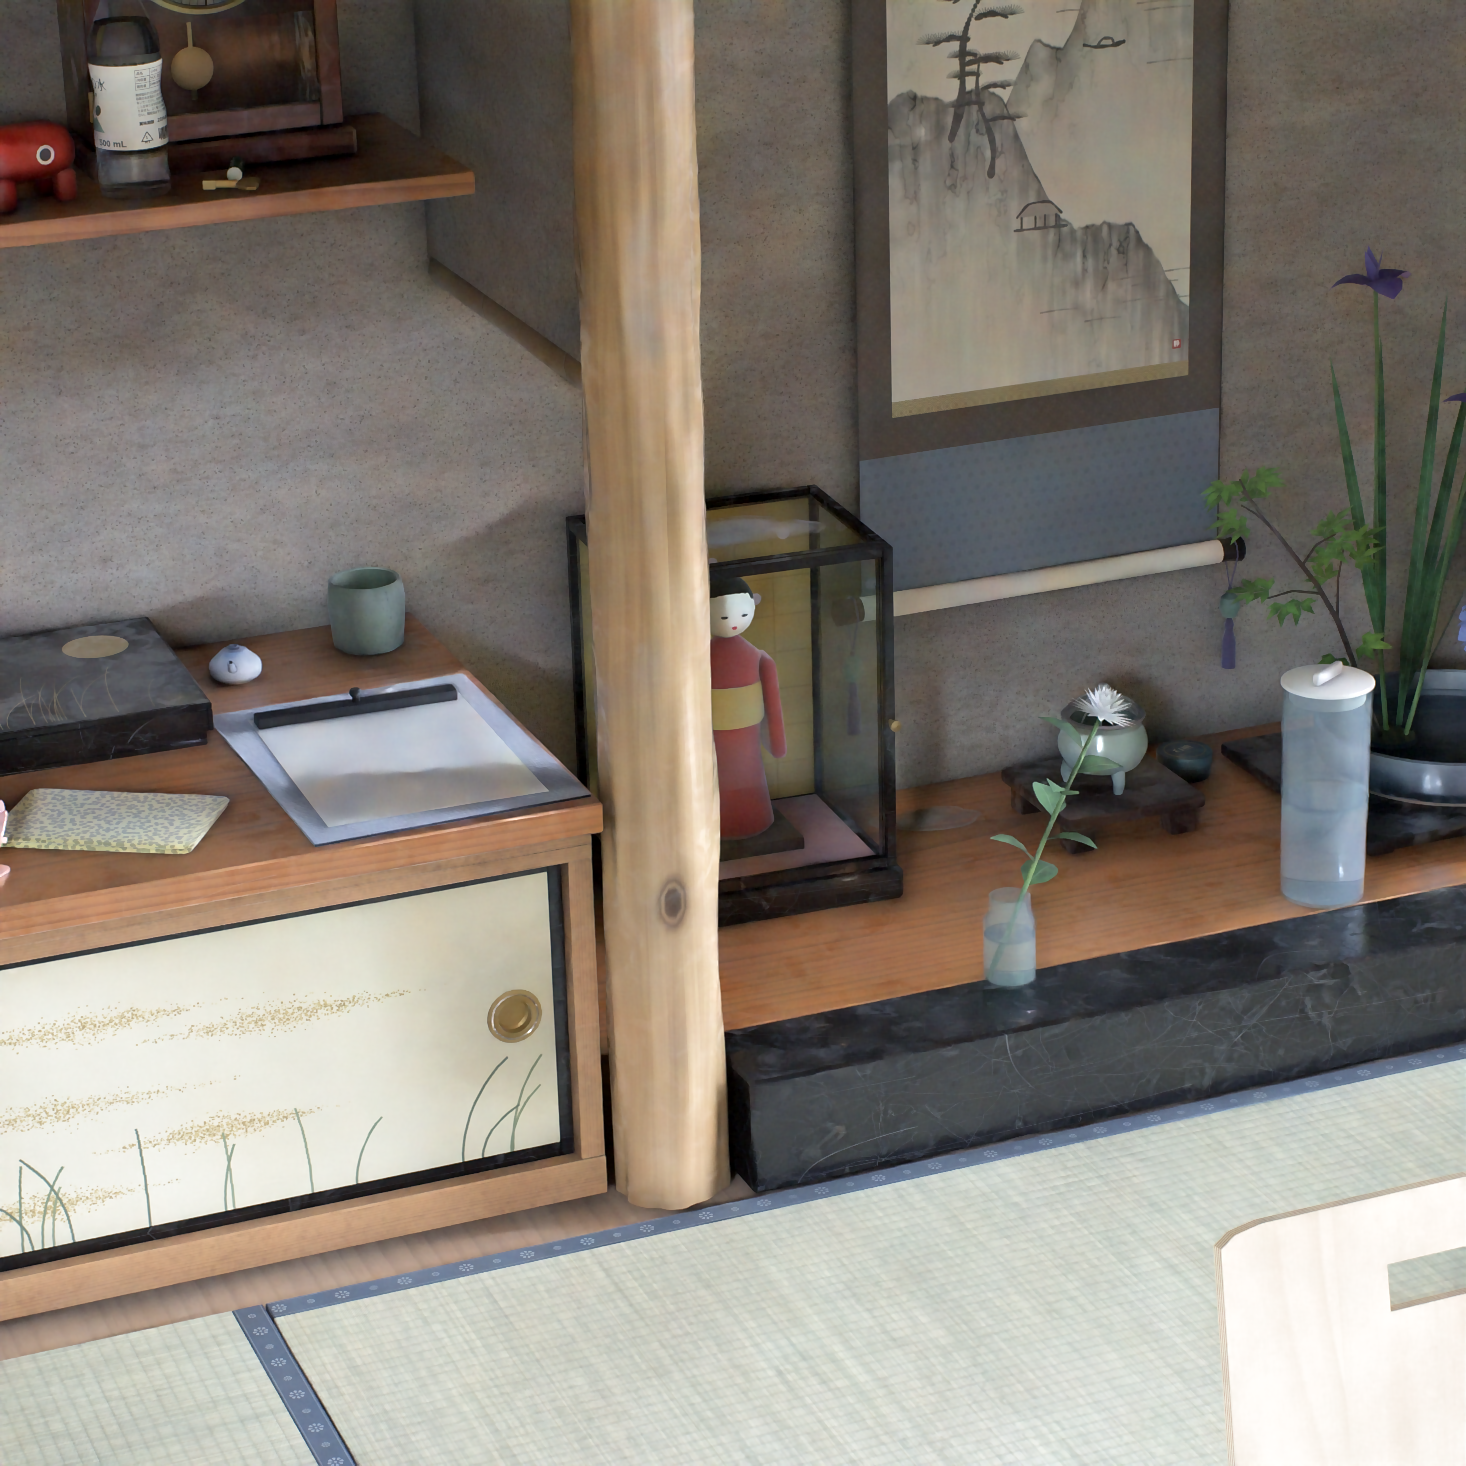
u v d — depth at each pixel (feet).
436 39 12.195
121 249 12.286
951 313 13.421
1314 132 13.818
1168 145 13.526
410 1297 11.429
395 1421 10.772
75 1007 11.182
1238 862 13.341
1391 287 13.386
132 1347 11.197
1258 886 13.141
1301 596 14.467
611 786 11.440
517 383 12.962
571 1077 11.906
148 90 11.266
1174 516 14.048
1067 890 13.154
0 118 11.999
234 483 12.695
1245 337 13.994
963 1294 11.356
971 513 13.719
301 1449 10.647
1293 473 14.269
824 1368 10.980
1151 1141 12.242
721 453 13.341
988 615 13.971
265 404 12.645
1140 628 14.240
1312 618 14.519
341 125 11.832
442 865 11.413
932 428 13.544
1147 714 14.379
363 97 12.424
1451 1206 8.770
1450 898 12.998
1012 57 13.183
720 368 13.231
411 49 12.432
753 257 13.139
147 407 12.494
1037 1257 11.554
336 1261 11.732
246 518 12.752
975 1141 12.218
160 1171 11.466
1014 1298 11.326
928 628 13.893
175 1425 10.784
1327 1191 11.896
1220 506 14.195
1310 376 14.156
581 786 11.510
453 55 12.053
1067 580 13.914
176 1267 11.522
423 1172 11.811
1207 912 12.948
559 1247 11.690
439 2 12.101
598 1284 11.472
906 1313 11.260
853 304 13.344
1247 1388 8.633
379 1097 11.666
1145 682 14.328
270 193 11.390
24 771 11.755
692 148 10.829
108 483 12.530
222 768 11.755
